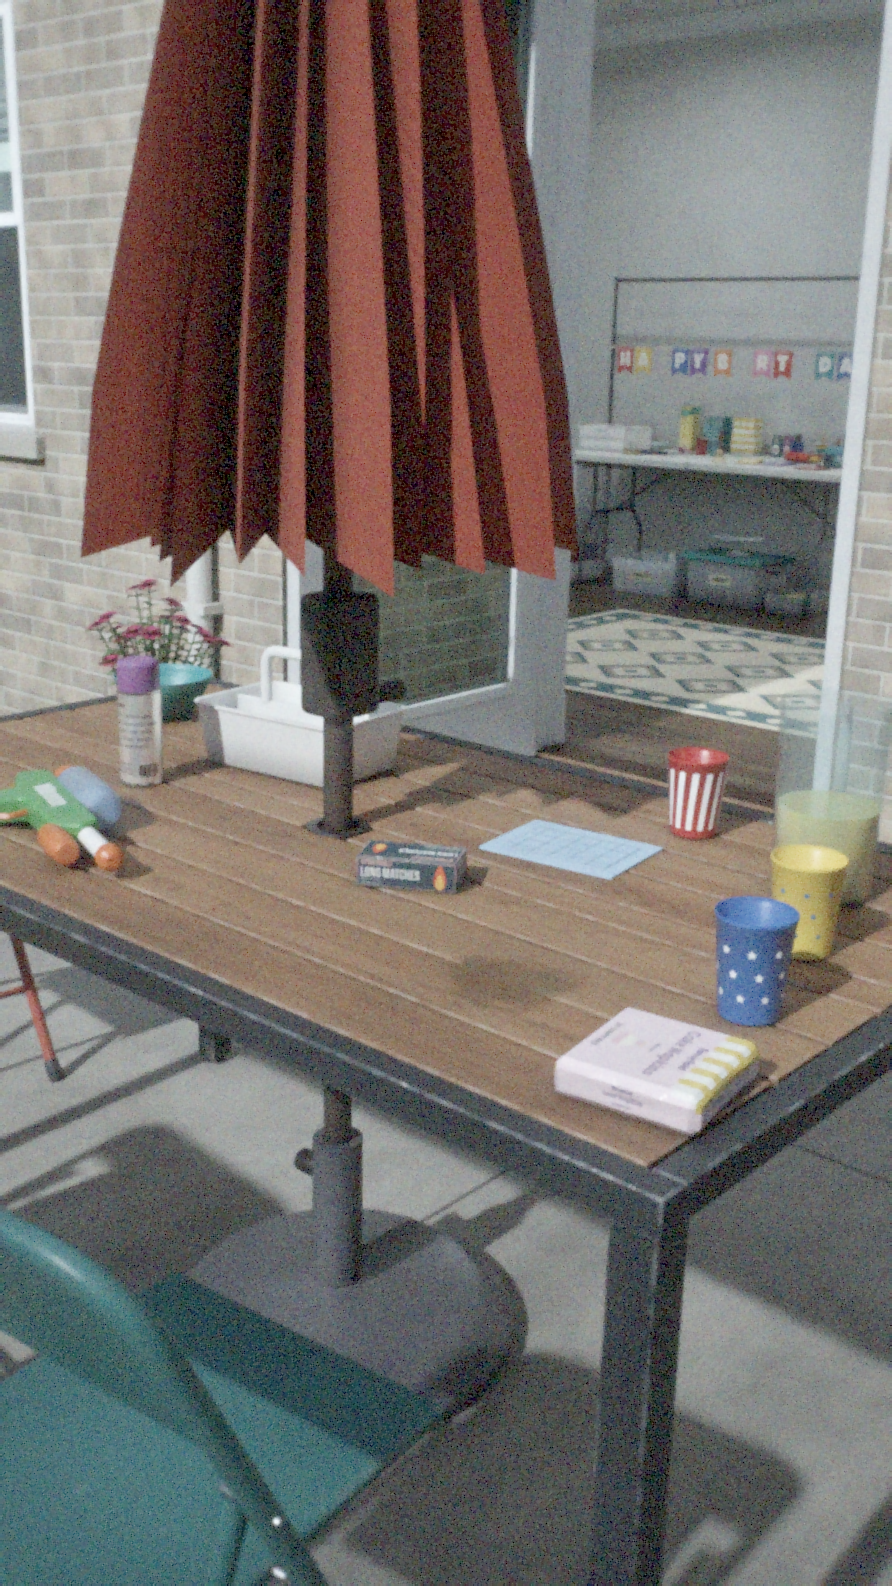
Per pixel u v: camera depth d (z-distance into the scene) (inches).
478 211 62.30
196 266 59.45
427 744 90.09
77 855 67.32
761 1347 82.09
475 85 61.34
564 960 59.14
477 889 66.55
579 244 185.34
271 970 57.59
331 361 61.75
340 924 62.25
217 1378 51.73
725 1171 45.29
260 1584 43.70
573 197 182.69
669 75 328.11
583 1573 66.76
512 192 64.04
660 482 350.03
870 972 58.67
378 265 58.76
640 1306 44.30
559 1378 79.27
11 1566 43.68
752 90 316.15
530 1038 52.47
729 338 331.01
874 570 160.36
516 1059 50.92
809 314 317.57
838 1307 85.66
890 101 148.69
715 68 320.68
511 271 62.67
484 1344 78.74
